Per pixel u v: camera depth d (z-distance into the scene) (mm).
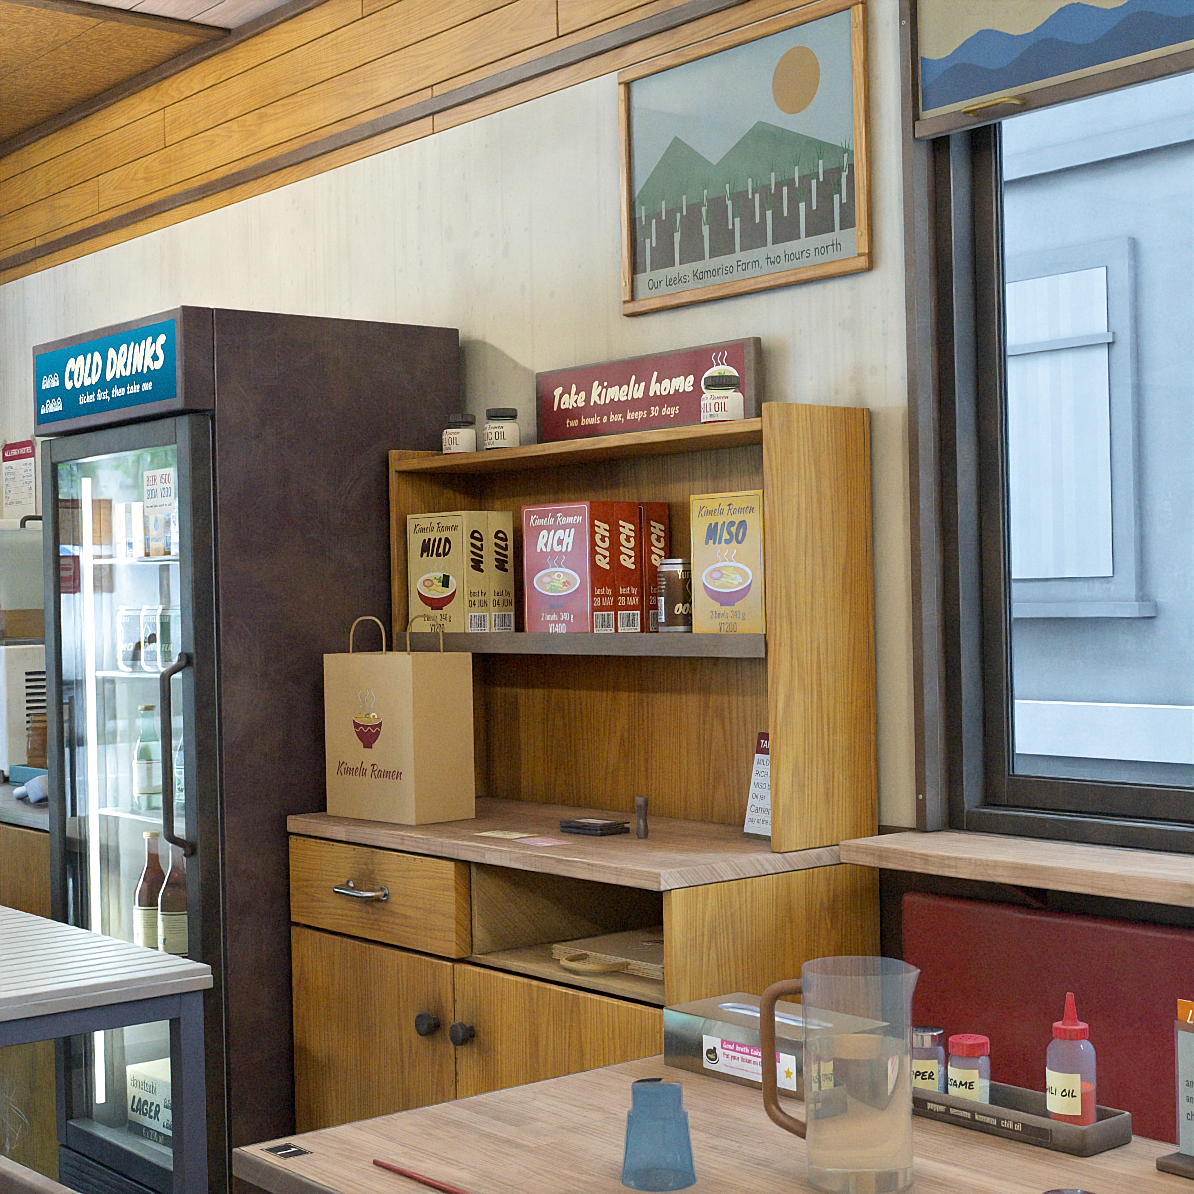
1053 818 2566
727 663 2986
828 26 2815
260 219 4114
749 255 2951
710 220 3017
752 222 2945
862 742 2747
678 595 2930
